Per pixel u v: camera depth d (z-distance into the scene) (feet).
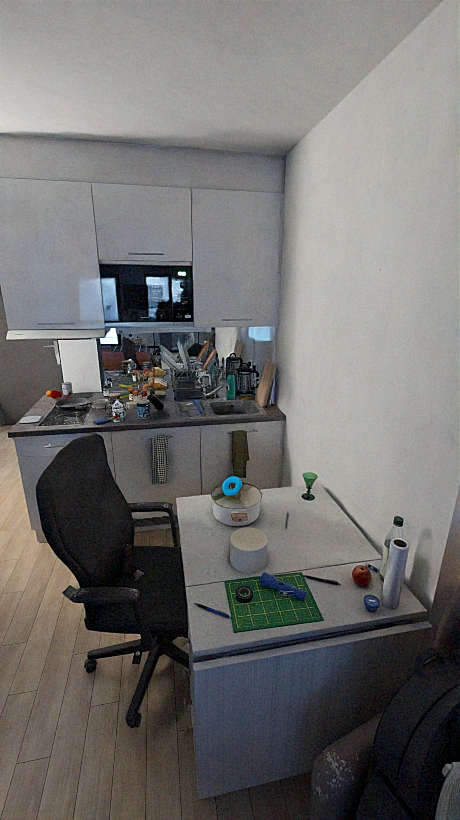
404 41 4.188
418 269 4.169
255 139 7.077
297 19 3.896
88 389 10.579
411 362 4.369
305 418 7.666
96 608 4.844
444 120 3.692
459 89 3.497
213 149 7.597
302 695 4.032
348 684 4.125
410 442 4.466
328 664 3.957
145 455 8.530
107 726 5.210
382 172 4.710
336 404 6.285
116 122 6.388
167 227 7.863
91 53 4.493
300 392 7.859
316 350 6.954
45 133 6.874
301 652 3.818
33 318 7.907
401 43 4.238
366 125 4.994
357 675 4.107
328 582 4.528
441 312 3.869
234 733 4.009
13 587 7.591
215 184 7.821
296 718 4.134
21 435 7.783
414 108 4.092
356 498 5.801
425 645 4.175
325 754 3.374
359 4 3.683
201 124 6.440
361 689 4.198
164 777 4.674
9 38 4.232
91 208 7.489
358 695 4.221
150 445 8.478
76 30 4.090
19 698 5.554
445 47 3.631
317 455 7.174
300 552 5.062
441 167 3.763
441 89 3.708
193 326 8.675
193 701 4.124
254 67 4.754
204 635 3.846
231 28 4.039
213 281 8.383
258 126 6.503
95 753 4.908
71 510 4.799
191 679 4.321
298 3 3.676
